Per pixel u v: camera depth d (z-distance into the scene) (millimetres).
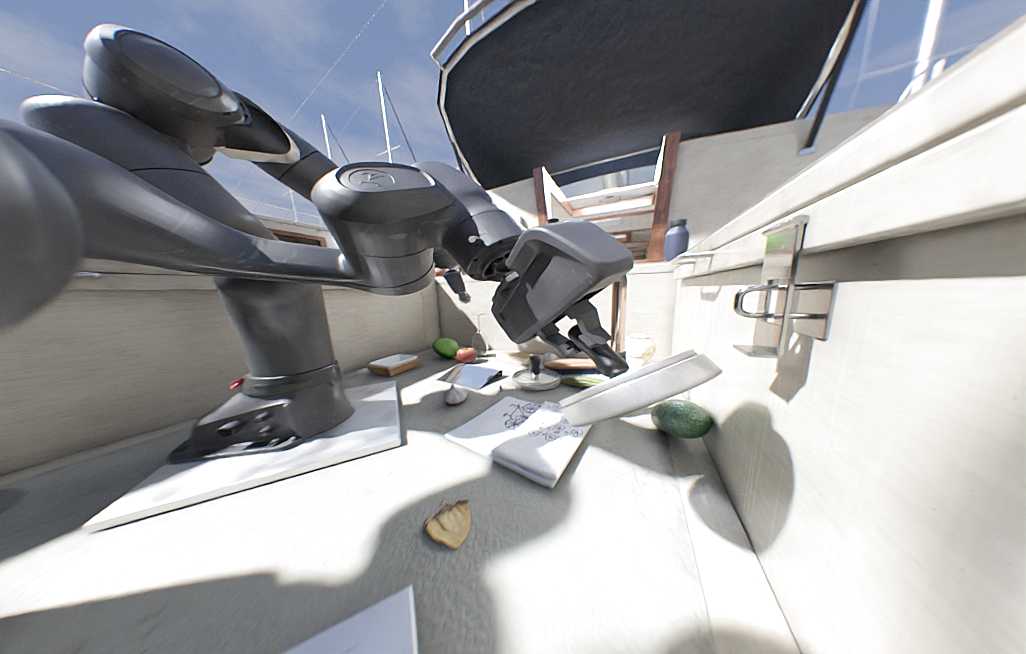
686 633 167
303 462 332
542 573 205
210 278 492
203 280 484
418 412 488
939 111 81
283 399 374
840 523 134
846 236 115
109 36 252
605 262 144
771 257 169
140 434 435
